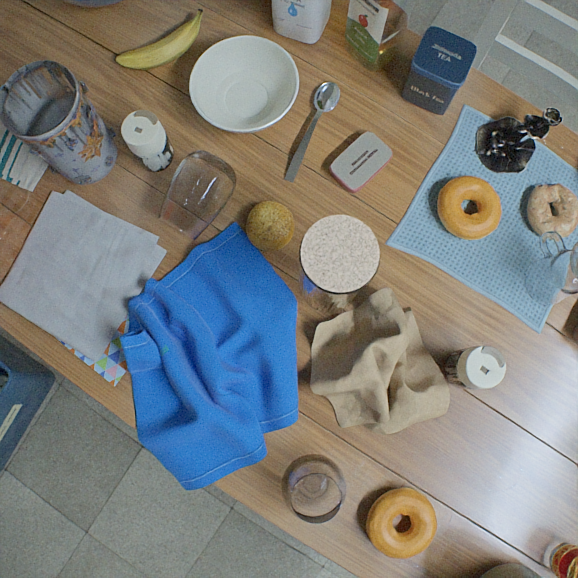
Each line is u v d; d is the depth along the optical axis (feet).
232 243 2.767
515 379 2.684
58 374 5.100
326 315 2.731
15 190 2.828
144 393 2.649
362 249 2.132
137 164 2.851
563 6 5.788
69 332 2.668
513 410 2.660
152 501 4.921
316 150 2.868
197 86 2.778
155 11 3.004
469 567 2.536
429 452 2.628
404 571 2.534
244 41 2.783
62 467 4.960
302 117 2.897
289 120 2.894
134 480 4.950
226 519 4.902
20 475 4.942
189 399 2.482
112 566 4.818
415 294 2.750
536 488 2.598
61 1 3.019
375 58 2.789
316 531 2.565
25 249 2.756
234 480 2.602
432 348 2.708
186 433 2.517
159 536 4.870
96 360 2.662
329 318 2.729
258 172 2.846
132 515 4.898
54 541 4.847
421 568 2.536
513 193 2.836
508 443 2.634
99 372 2.667
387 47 2.727
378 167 2.778
